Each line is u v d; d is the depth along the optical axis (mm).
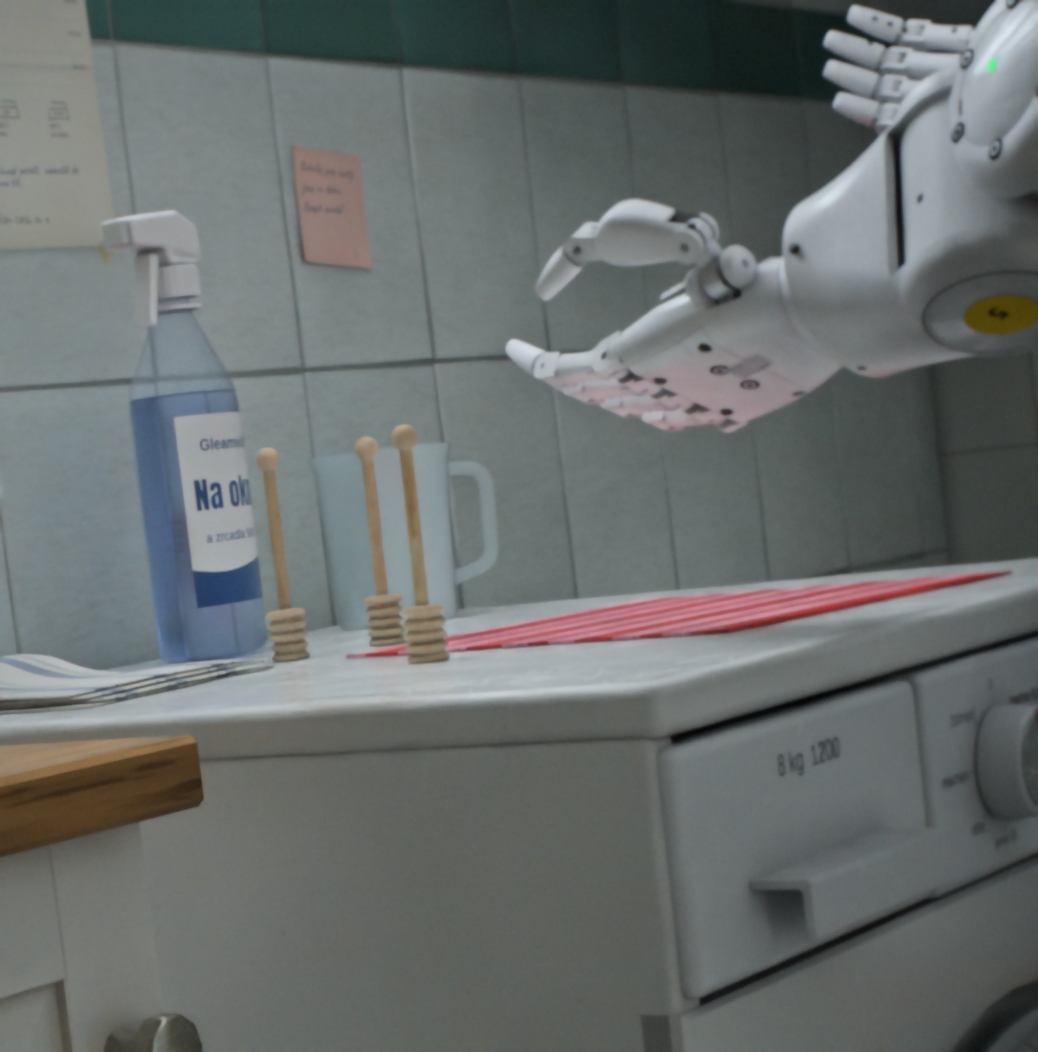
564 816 1046
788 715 1093
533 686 1064
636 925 1033
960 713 1213
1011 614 1265
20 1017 1031
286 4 1796
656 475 2148
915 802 1175
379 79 1875
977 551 2544
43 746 1095
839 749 1120
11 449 1578
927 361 1103
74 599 1615
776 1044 1079
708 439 2216
